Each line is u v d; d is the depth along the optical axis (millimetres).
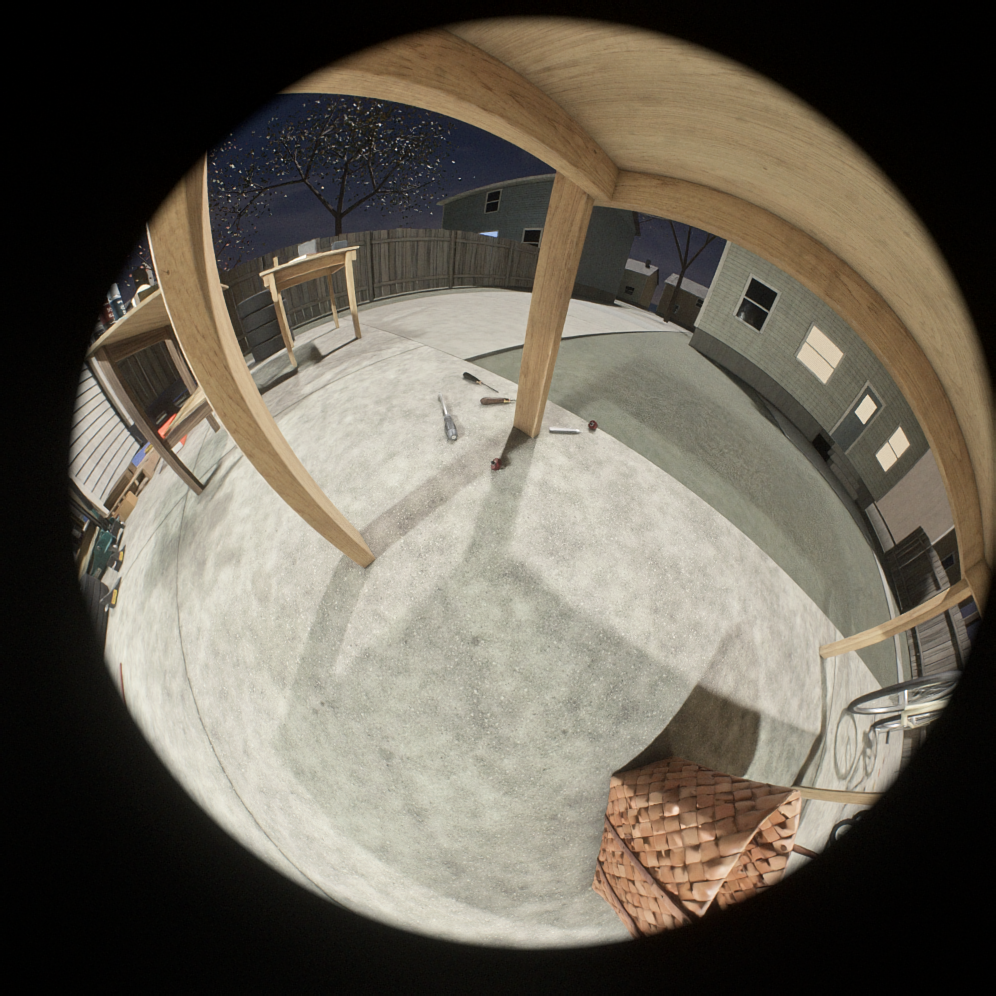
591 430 813
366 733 167
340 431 613
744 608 433
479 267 4881
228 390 68
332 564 361
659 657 356
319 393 747
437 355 1080
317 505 229
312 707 152
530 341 515
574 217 247
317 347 1195
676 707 273
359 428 636
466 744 210
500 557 466
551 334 469
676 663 344
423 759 167
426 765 160
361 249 2240
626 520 580
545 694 299
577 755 214
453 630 352
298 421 610
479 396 843
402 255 3069
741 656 337
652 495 657
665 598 449
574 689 309
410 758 161
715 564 524
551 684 313
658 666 342
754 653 336
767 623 394
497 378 963
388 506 486
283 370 914
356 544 333
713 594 461
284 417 611
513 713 267
